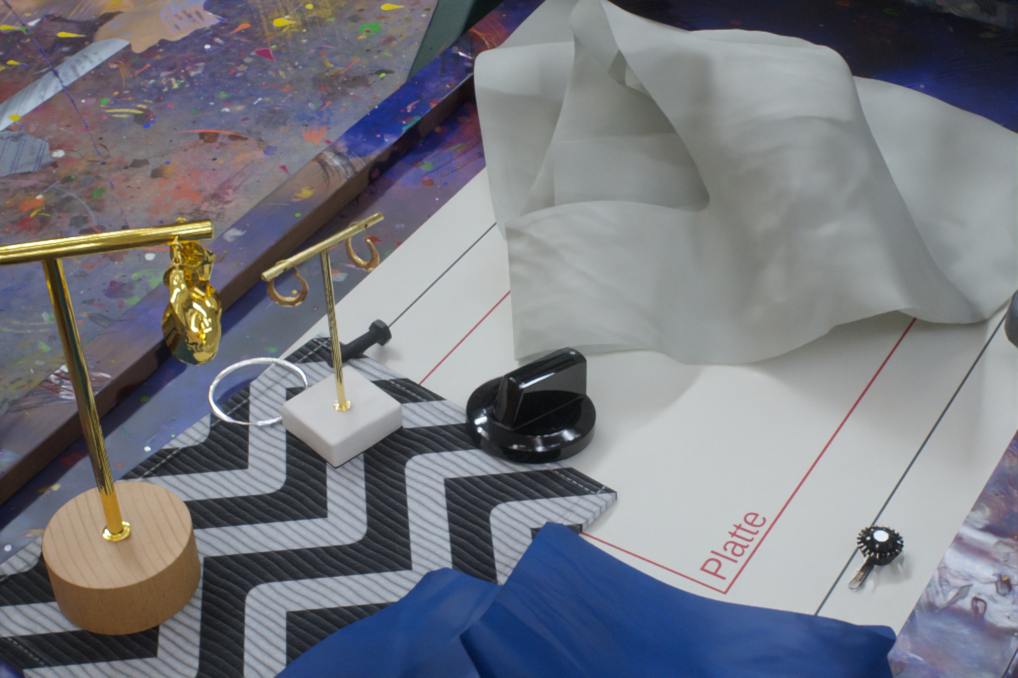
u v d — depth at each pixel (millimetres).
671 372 708
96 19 2651
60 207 2283
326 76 2509
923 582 619
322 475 663
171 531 610
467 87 861
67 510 619
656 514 648
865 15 918
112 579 593
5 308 2127
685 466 667
